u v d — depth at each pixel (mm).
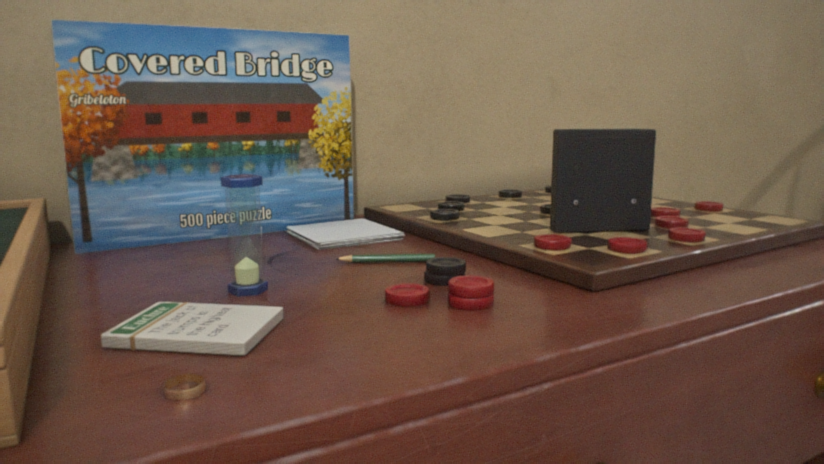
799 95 1285
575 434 356
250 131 654
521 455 337
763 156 1254
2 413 242
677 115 1101
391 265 539
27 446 247
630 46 1016
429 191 869
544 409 339
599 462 371
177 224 630
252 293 453
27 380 300
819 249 590
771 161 1271
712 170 1177
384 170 829
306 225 685
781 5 1205
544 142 958
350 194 728
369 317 405
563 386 344
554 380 343
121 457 240
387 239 640
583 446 361
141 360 335
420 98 838
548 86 944
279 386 304
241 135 650
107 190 590
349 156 720
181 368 324
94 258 567
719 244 542
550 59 937
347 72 702
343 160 717
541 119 947
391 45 804
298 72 671
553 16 927
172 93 607
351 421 284
